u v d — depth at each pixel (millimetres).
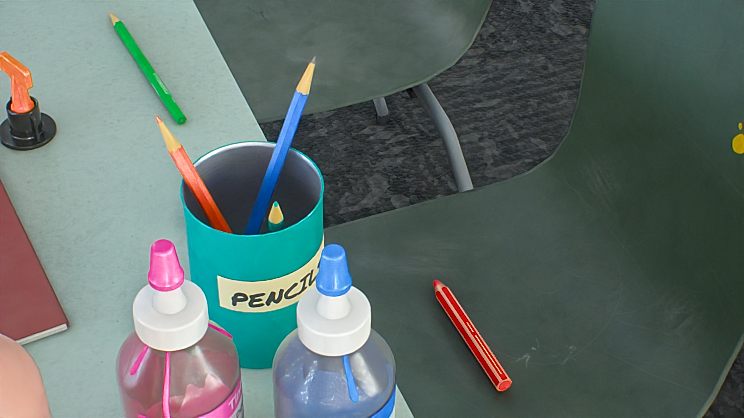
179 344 622
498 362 1108
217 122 940
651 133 1136
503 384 1098
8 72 896
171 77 977
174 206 876
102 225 862
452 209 1252
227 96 961
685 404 1073
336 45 1450
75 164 905
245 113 948
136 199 880
